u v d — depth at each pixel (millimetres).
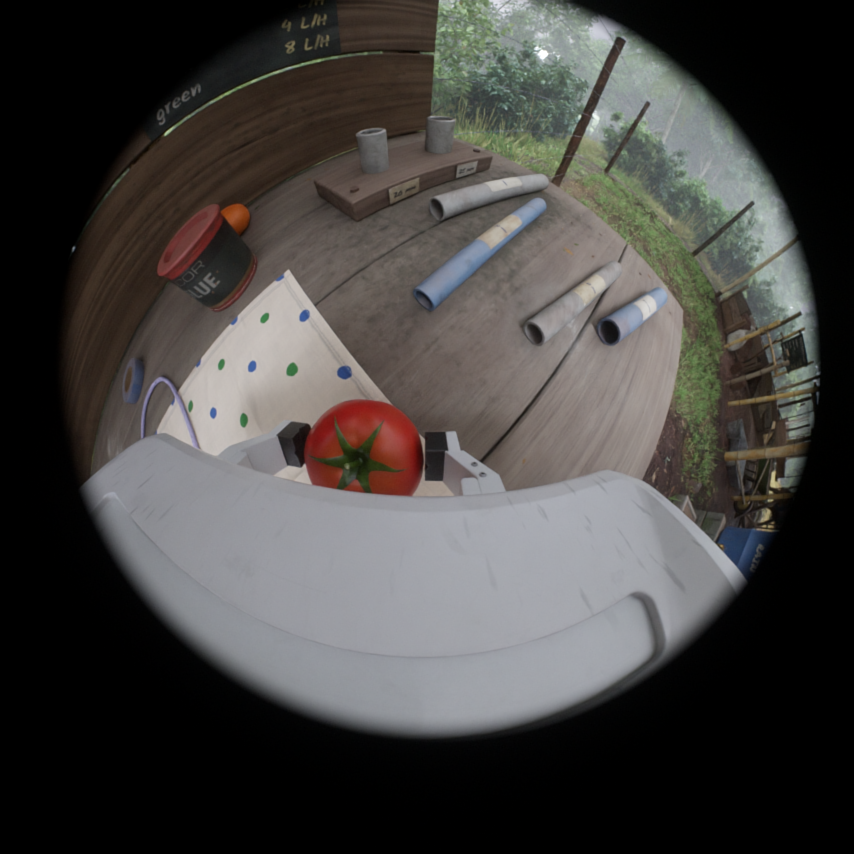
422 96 197
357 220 171
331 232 169
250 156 130
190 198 103
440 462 81
